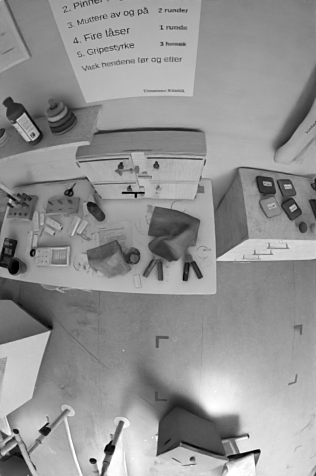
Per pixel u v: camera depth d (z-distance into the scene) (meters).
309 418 1.166
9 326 1.050
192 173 0.801
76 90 0.508
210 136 0.775
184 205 1.056
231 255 1.373
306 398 1.270
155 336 1.547
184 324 1.577
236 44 0.340
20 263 0.870
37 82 0.426
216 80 0.488
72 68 0.412
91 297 1.638
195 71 0.461
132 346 1.519
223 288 1.662
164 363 1.476
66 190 1.084
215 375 1.434
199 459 0.747
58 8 0.182
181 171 0.790
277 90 0.476
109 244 0.992
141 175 0.846
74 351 1.487
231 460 0.788
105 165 0.742
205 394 1.377
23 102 0.493
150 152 0.686
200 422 1.200
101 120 0.677
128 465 1.062
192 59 0.415
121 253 0.960
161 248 0.983
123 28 0.301
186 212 1.045
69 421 1.233
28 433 1.087
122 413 1.309
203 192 1.075
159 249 0.978
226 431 1.226
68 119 0.521
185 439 0.877
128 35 0.327
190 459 0.721
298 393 1.305
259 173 0.962
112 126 0.717
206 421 1.254
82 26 0.268
